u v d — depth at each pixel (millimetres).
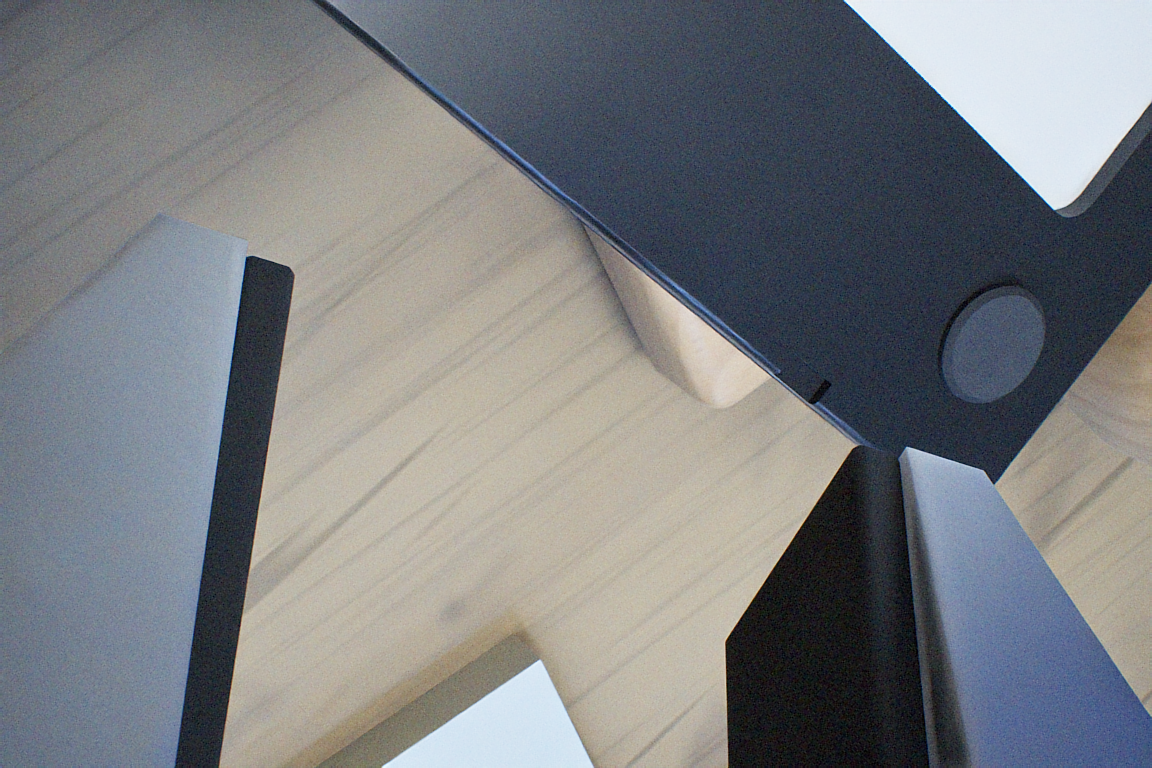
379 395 256
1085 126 150
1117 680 94
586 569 277
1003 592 96
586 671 282
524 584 274
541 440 268
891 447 151
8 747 71
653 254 137
